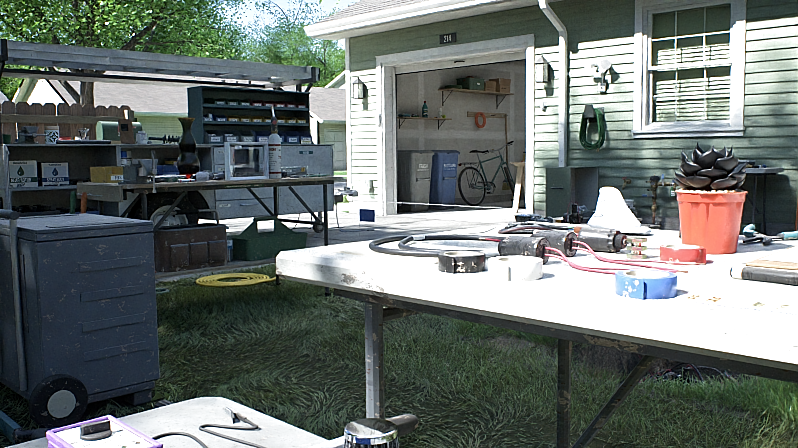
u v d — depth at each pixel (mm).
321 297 4458
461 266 827
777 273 735
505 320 832
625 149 8040
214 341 3531
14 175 5372
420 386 2816
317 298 4487
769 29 6907
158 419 913
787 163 6883
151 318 2628
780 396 2463
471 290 788
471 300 789
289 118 7239
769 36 6902
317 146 7100
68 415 2387
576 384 2817
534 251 876
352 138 11111
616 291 695
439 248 1028
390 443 675
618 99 8042
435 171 11656
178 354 3247
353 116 11060
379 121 10621
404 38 10209
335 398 2686
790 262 853
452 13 9193
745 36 7052
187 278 5260
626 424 2393
